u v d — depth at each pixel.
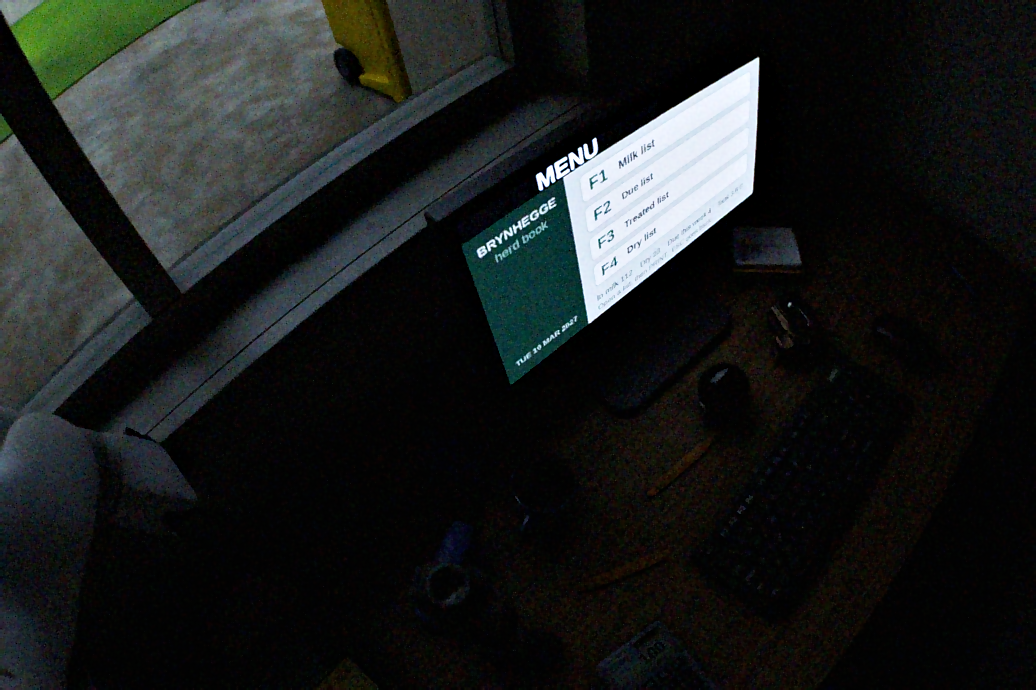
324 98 2.862
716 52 0.665
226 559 0.813
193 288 0.726
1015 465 1.220
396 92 2.641
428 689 0.722
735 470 0.829
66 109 3.658
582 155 0.624
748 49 0.689
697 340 0.930
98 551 0.693
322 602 0.777
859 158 1.123
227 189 2.568
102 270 2.430
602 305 0.811
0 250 2.764
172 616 0.779
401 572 0.814
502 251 0.635
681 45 0.977
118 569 0.737
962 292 0.928
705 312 0.955
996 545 0.943
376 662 0.708
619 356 0.936
